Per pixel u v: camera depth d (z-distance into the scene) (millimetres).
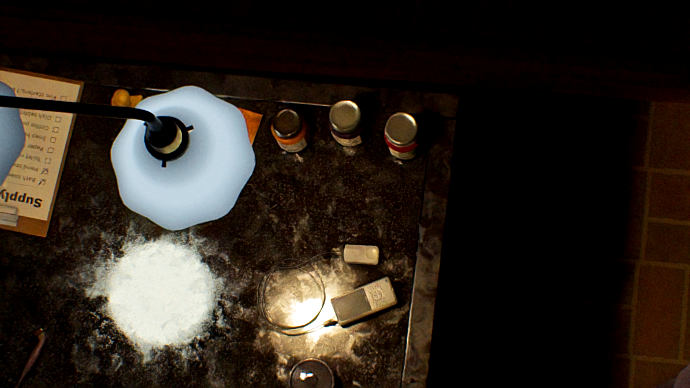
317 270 3396
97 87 3530
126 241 3453
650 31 1576
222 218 3441
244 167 2650
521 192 4329
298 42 1612
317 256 3402
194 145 2577
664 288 4237
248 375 3367
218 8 1629
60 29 1648
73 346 3420
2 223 3486
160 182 2593
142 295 3426
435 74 1805
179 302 3414
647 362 4204
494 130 4371
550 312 4257
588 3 1588
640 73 1568
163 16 1637
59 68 3548
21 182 3501
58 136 3512
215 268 3421
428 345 3339
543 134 4354
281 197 3436
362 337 3357
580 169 4324
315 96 3472
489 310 4275
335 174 3433
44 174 3499
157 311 3416
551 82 1782
